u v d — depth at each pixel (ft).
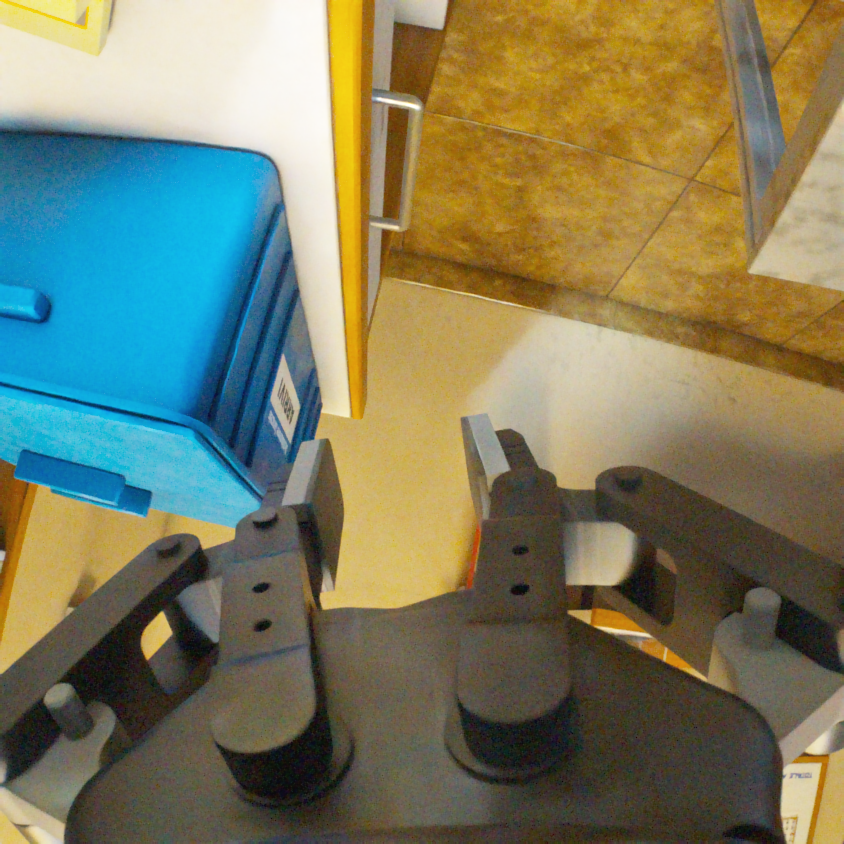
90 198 0.924
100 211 0.919
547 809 0.174
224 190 0.946
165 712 0.320
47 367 0.840
